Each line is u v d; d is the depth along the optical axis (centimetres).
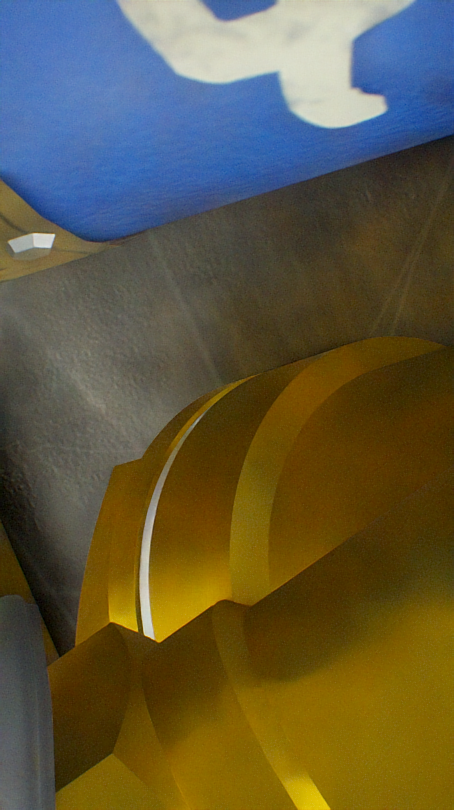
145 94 12.2
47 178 12.8
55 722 17.1
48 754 15.4
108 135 12.5
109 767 15.9
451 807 15.6
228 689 16.2
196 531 19.3
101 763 15.9
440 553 16.1
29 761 15.1
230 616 17.2
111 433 23.4
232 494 19.0
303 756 15.9
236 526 18.9
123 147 12.6
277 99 12.4
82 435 23.4
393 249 22.1
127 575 20.0
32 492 23.8
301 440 19.2
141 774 15.9
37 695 16.0
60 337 23.1
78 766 16.1
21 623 16.7
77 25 11.7
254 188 13.7
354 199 22.0
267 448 19.2
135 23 11.7
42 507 23.8
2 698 15.7
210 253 22.5
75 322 23.0
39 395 23.4
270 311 22.6
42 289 22.9
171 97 12.3
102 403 23.3
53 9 11.7
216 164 13.0
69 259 14.4
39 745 15.4
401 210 22.0
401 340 20.4
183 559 19.3
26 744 15.3
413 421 18.0
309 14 11.7
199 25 11.7
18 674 16.1
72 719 16.9
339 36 11.9
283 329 22.6
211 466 19.5
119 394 23.2
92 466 23.6
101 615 20.9
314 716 15.9
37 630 16.8
